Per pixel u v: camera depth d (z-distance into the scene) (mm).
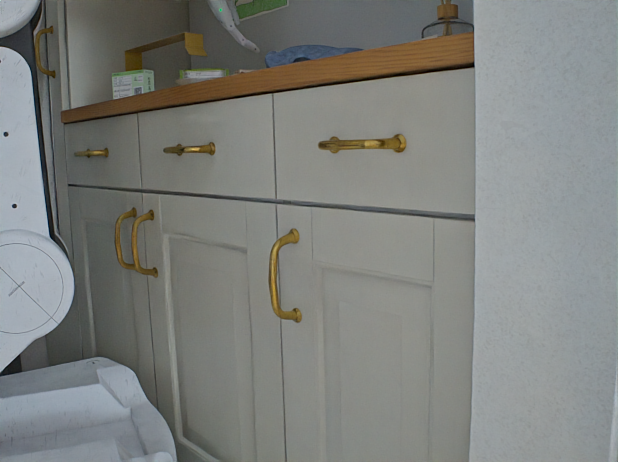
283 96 773
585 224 424
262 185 827
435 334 627
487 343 499
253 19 1388
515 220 467
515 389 482
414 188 628
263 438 895
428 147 608
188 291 1020
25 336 784
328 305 760
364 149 676
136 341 1225
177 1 1569
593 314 426
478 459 517
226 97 870
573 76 418
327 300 761
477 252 497
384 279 684
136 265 1073
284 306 819
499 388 494
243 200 875
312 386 792
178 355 1087
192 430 1072
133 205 1146
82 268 1399
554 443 459
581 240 427
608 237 412
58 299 798
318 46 903
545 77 434
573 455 447
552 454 461
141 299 1165
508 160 466
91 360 1155
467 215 604
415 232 634
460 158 581
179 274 1037
